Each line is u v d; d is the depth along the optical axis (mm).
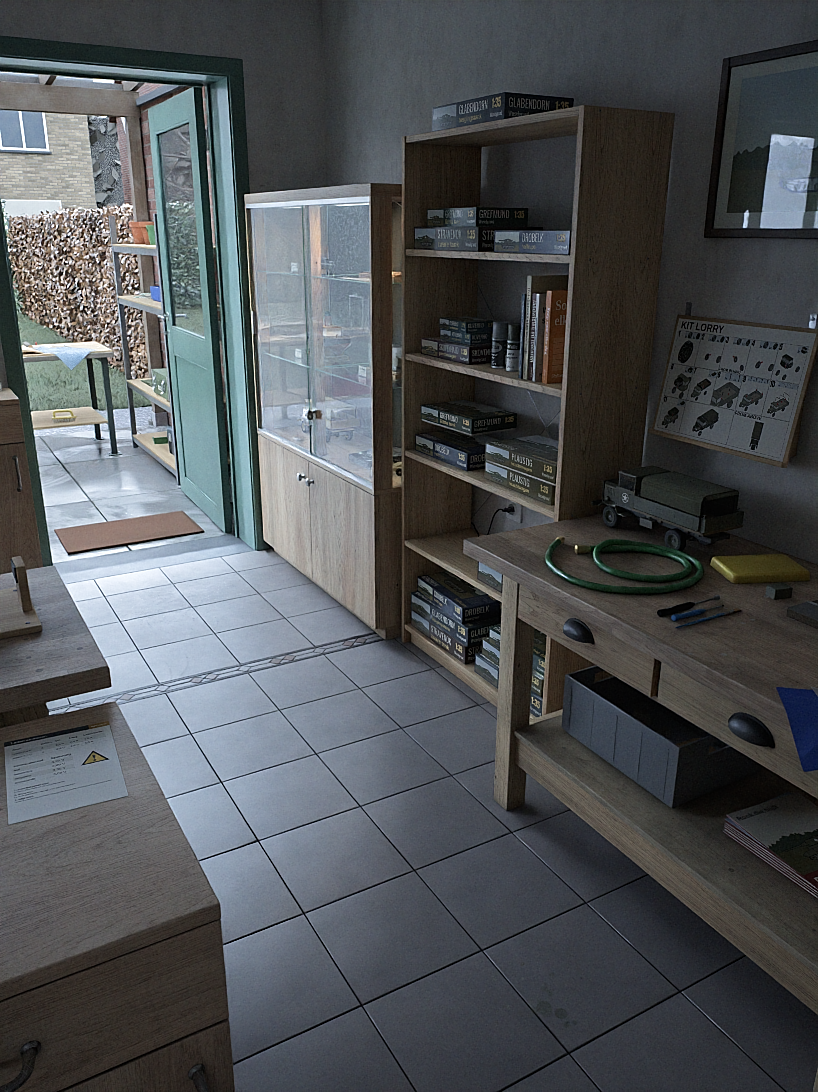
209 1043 1048
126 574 4112
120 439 6752
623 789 2112
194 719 2897
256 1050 1729
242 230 3912
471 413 2953
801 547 2161
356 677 3172
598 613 1866
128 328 9622
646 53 2324
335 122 3884
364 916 2068
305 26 3804
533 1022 1792
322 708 2966
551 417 2918
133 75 3678
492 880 2183
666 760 2015
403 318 3027
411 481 3234
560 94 2630
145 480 5653
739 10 2065
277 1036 1760
